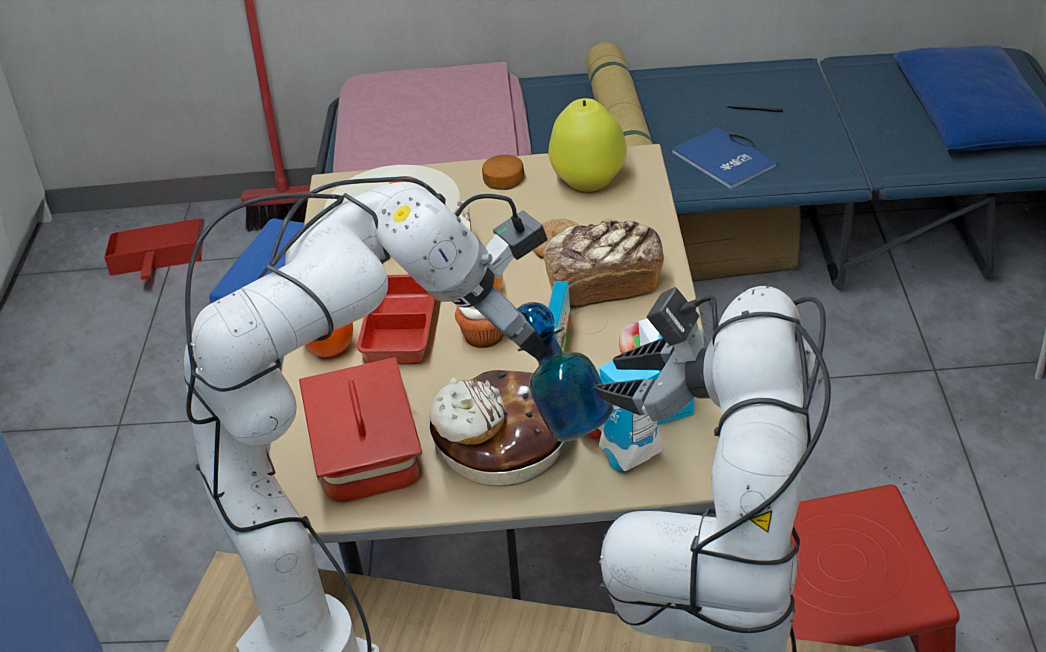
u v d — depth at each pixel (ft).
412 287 6.341
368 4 10.399
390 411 5.428
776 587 3.595
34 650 6.731
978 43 10.617
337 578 5.613
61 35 10.525
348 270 4.171
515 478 5.287
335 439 5.324
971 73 9.598
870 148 9.481
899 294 9.741
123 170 11.370
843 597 5.929
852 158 9.397
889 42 10.620
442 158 9.286
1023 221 10.321
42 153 11.246
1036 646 7.178
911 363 9.136
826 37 10.595
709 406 5.590
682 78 10.500
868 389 8.971
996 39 10.591
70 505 8.746
